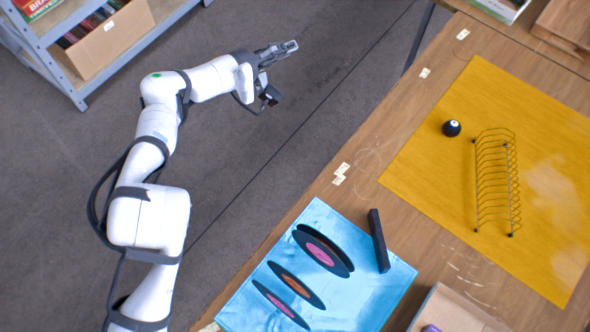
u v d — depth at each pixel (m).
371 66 2.357
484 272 1.186
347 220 1.243
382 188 1.285
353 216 1.249
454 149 1.340
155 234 0.625
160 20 2.320
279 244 1.212
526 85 1.441
